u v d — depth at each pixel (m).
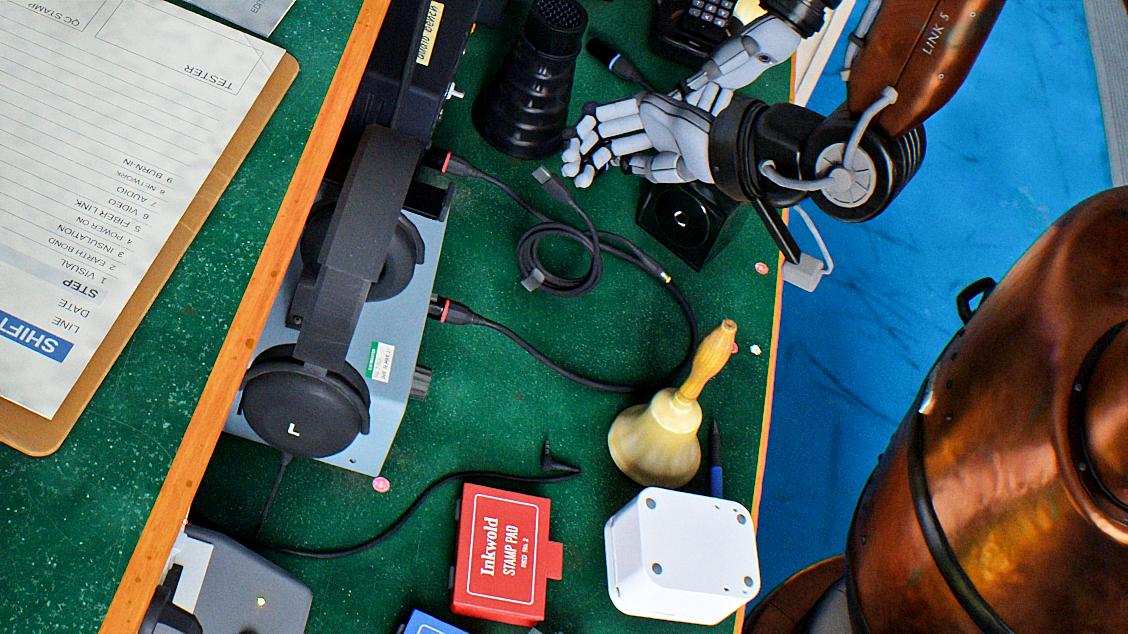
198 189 0.857
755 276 1.381
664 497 1.110
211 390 0.768
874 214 0.901
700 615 1.090
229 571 0.982
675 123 1.019
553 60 1.404
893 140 0.887
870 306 2.314
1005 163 2.598
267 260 0.832
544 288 1.332
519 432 1.233
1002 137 2.650
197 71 0.924
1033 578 0.895
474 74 1.540
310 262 1.067
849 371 2.214
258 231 0.846
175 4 0.973
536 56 1.409
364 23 0.980
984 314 1.027
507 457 1.214
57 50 0.925
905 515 1.035
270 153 0.889
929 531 0.995
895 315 2.304
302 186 0.874
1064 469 0.853
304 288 1.154
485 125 1.473
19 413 0.742
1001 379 0.950
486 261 1.364
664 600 1.072
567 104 1.448
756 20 1.330
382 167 0.921
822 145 0.916
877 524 1.083
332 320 0.906
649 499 1.104
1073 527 0.848
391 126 1.288
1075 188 2.569
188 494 0.723
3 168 0.854
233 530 1.144
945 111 2.684
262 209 0.858
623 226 1.411
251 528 1.147
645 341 1.314
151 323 0.794
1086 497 0.836
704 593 1.063
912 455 1.044
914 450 1.043
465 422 1.236
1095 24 2.955
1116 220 0.972
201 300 0.808
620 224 1.412
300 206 0.863
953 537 0.970
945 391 1.030
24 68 0.911
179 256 0.824
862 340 2.261
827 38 2.411
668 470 1.198
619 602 1.088
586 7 1.637
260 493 1.170
